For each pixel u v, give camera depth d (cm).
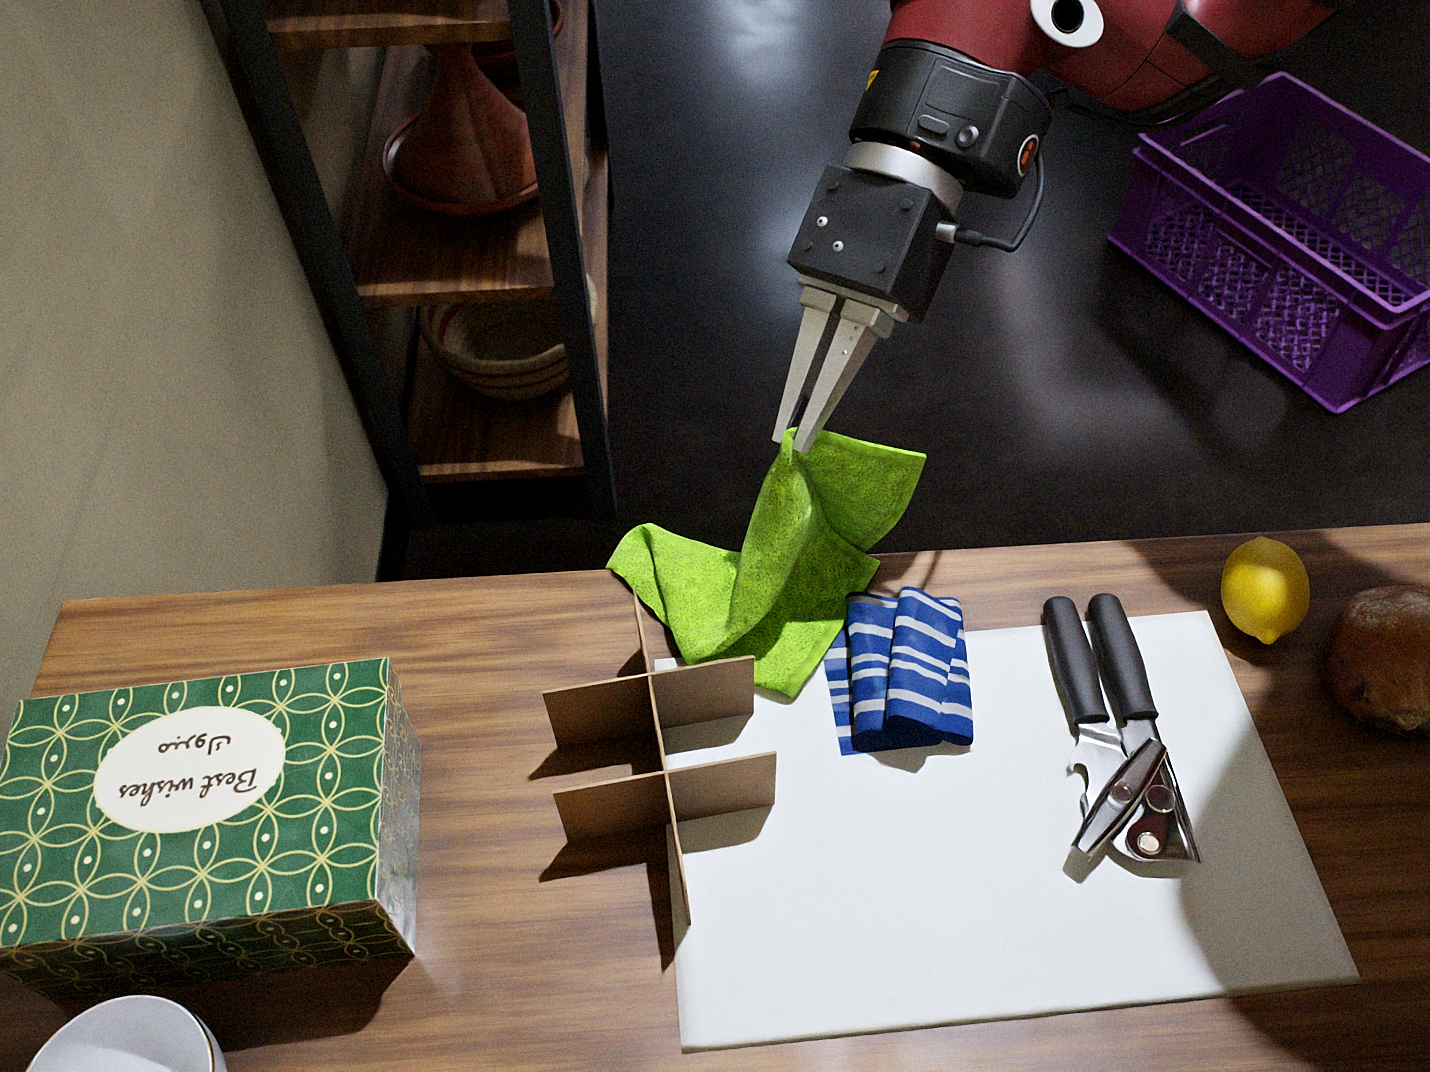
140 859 59.2
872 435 209.8
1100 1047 62.5
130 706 64.6
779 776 72.3
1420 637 70.8
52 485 90.1
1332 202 236.4
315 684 65.3
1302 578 75.0
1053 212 247.9
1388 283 232.3
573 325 163.2
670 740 73.9
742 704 73.8
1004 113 62.2
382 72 190.8
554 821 70.8
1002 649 77.7
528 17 127.1
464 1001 64.4
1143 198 228.7
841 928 66.5
